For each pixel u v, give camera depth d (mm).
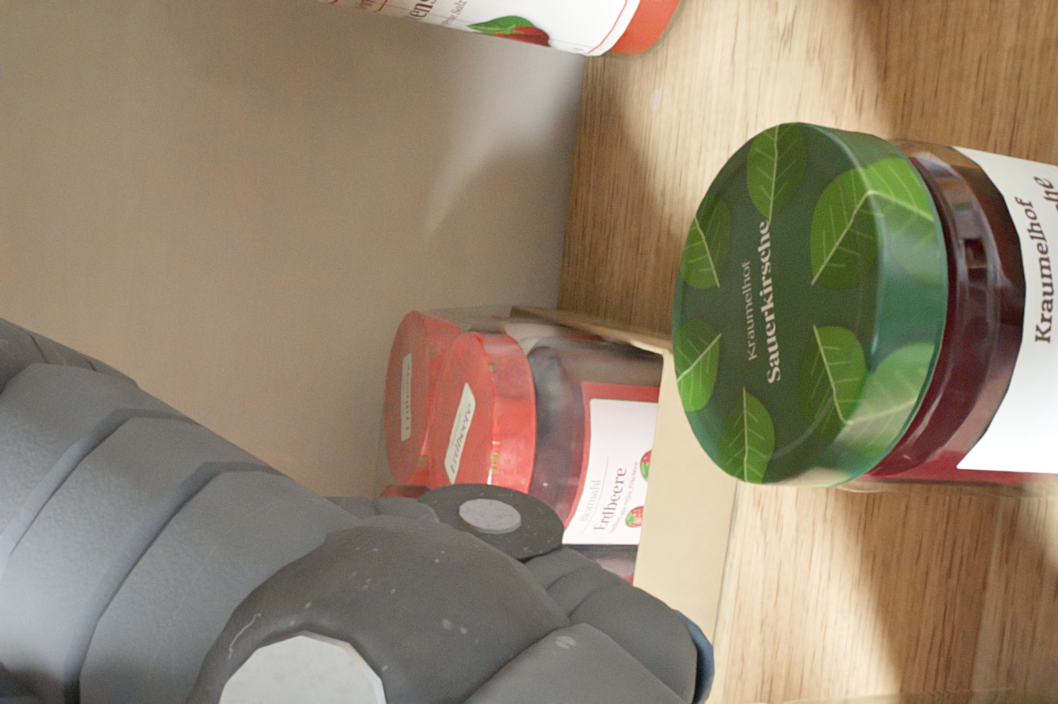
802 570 341
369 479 525
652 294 448
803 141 207
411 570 77
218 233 486
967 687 275
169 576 79
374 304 516
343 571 76
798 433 203
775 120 374
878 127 323
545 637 76
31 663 83
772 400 211
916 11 311
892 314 185
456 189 525
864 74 331
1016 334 199
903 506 301
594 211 508
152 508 82
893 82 318
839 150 197
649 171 459
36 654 82
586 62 530
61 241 463
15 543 83
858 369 187
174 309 483
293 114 492
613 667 76
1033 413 202
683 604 377
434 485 401
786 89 369
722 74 409
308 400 510
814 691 331
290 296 501
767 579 358
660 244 445
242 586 78
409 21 507
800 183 208
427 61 512
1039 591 256
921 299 187
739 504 377
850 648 317
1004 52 279
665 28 455
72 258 465
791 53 368
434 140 518
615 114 494
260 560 79
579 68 541
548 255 546
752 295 220
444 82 516
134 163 470
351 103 501
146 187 473
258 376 500
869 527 314
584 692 72
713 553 378
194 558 79
